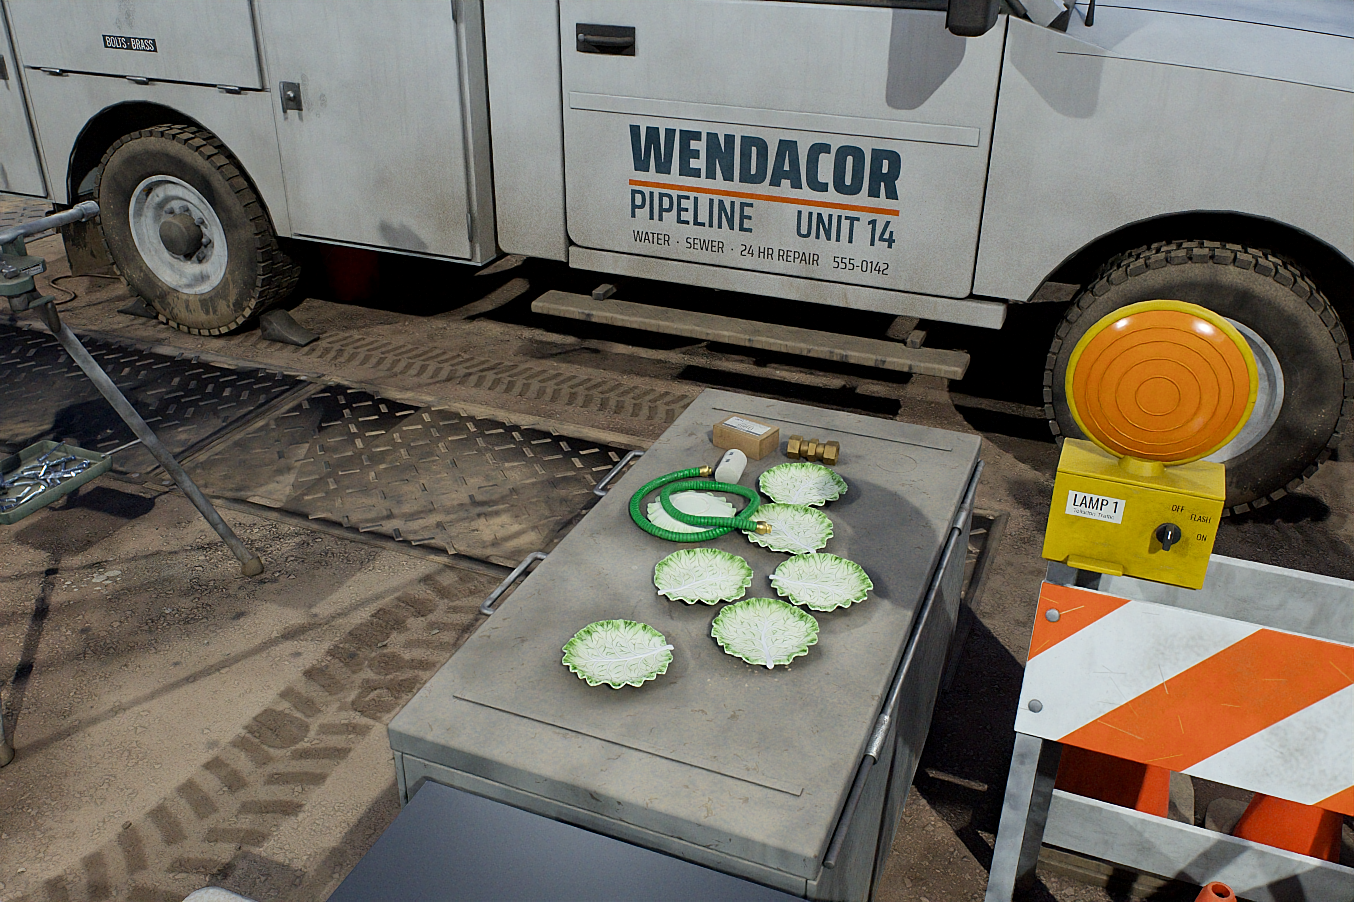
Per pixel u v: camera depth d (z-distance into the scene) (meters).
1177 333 1.225
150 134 4.301
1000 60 3.097
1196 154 3.012
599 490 2.228
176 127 4.323
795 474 2.232
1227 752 1.400
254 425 3.927
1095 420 1.298
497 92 3.682
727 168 3.501
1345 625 1.494
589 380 4.300
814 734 1.596
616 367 4.411
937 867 2.262
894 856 2.285
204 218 4.448
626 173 3.633
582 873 1.318
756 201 3.511
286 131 4.010
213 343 4.576
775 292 3.624
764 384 4.286
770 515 2.093
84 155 4.676
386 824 2.346
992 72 3.109
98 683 2.726
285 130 4.010
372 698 2.691
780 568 1.931
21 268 2.495
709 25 3.340
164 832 2.319
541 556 2.024
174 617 2.963
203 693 2.699
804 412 2.505
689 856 1.494
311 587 3.088
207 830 2.326
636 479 2.232
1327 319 3.066
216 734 2.575
